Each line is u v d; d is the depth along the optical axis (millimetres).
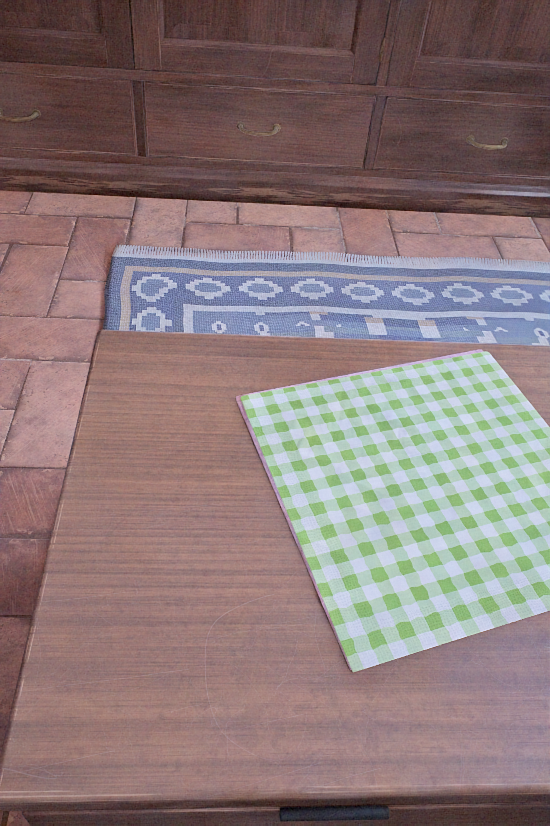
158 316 1444
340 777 418
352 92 1627
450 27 1532
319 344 705
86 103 1627
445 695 458
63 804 403
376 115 1669
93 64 1564
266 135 1661
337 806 429
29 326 1400
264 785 412
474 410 650
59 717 430
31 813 415
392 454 603
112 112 1645
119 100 1624
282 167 1760
